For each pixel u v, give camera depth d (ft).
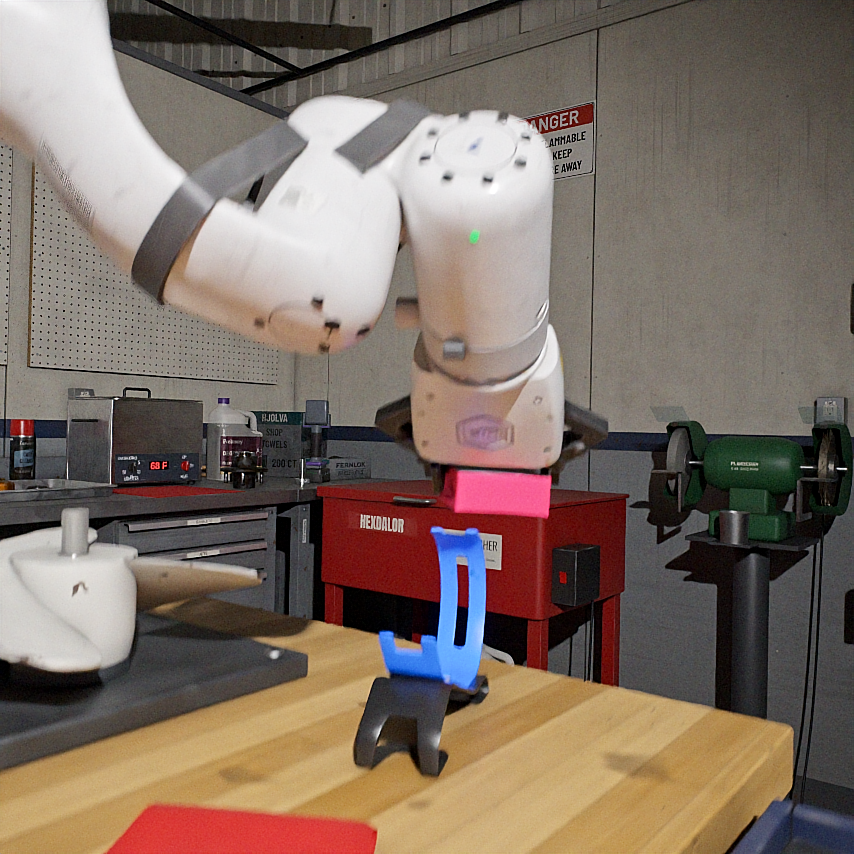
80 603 1.831
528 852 1.291
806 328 7.706
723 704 8.103
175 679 1.911
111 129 1.122
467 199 1.248
